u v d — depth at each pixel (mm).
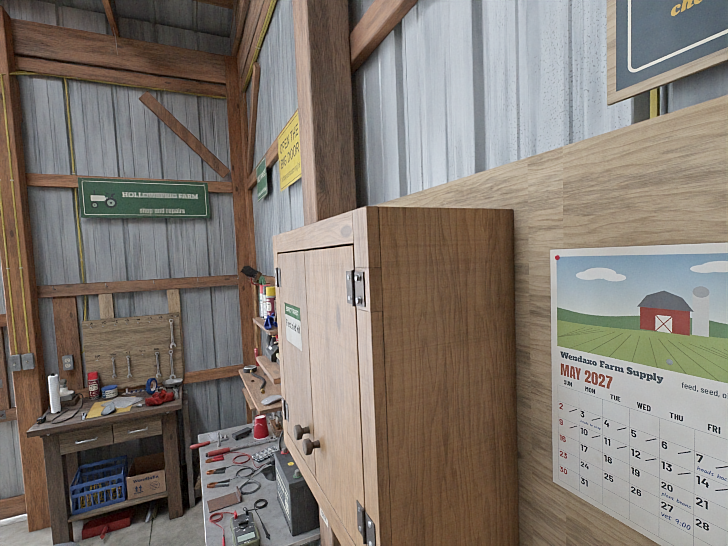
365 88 1206
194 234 3229
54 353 2856
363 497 592
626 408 485
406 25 970
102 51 2875
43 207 2796
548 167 566
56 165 2818
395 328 543
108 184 2923
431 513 583
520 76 666
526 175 603
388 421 544
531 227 600
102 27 2901
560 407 572
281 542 1342
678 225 422
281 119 2192
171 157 3132
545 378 595
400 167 1051
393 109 1055
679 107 457
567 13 577
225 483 1691
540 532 624
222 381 3371
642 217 454
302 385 883
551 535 604
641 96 501
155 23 3101
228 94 3262
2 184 2557
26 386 2653
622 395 488
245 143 3204
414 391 561
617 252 482
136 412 2573
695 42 402
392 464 550
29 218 2721
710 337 401
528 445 634
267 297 2079
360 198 1287
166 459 2732
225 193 3320
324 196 1174
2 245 2569
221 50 3263
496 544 643
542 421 606
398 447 553
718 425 400
